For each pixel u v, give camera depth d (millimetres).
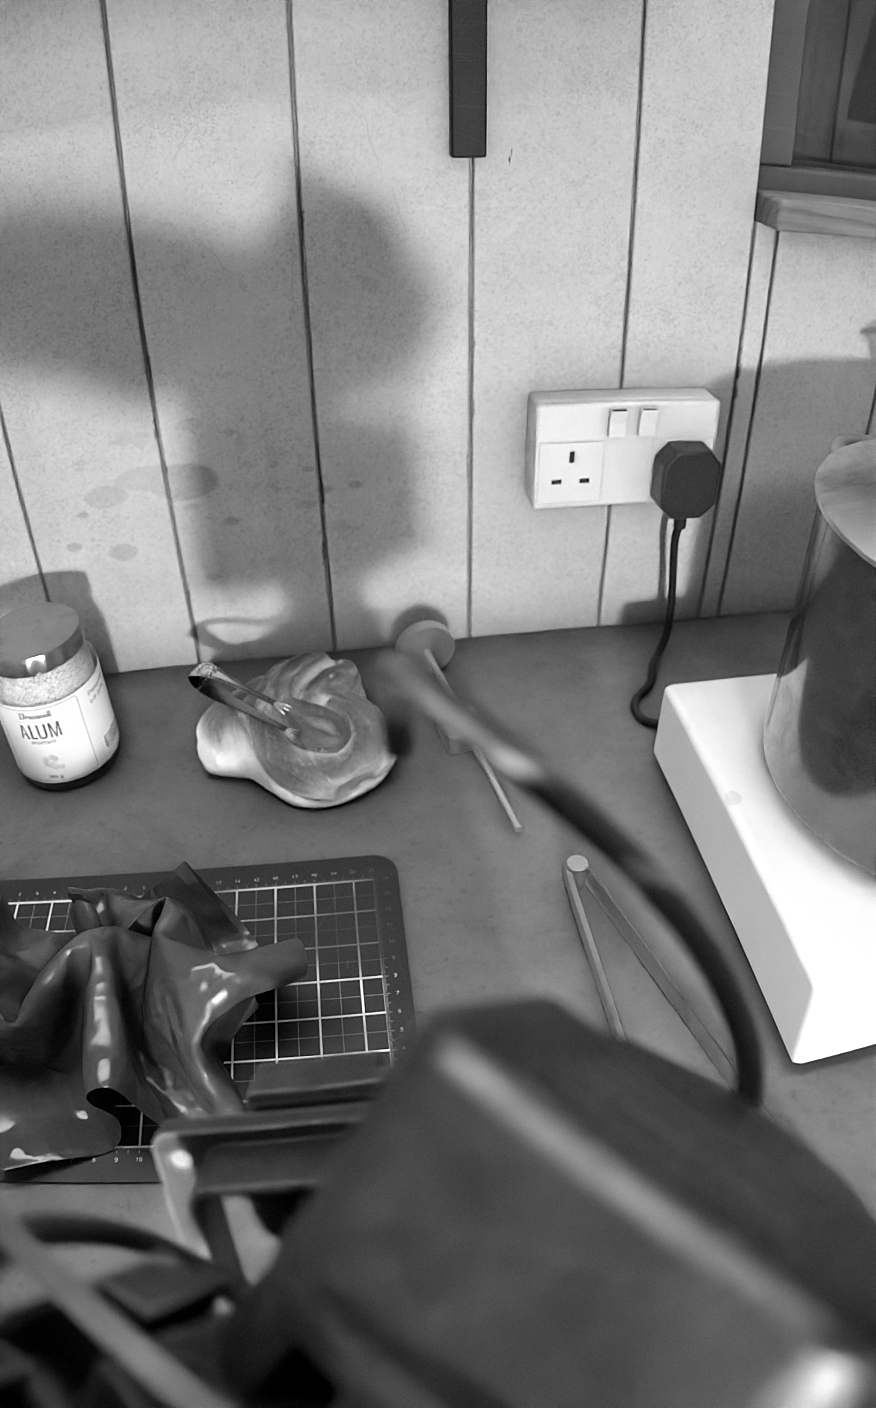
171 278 579
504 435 694
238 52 492
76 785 659
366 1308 75
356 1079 202
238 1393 79
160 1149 182
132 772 671
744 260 627
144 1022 455
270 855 608
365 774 637
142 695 744
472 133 538
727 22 514
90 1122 443
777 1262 63
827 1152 430
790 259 629
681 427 673
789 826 522
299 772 624
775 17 533
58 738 621
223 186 546
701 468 670
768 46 526
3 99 481
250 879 587
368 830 626
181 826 628
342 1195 81
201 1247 166
